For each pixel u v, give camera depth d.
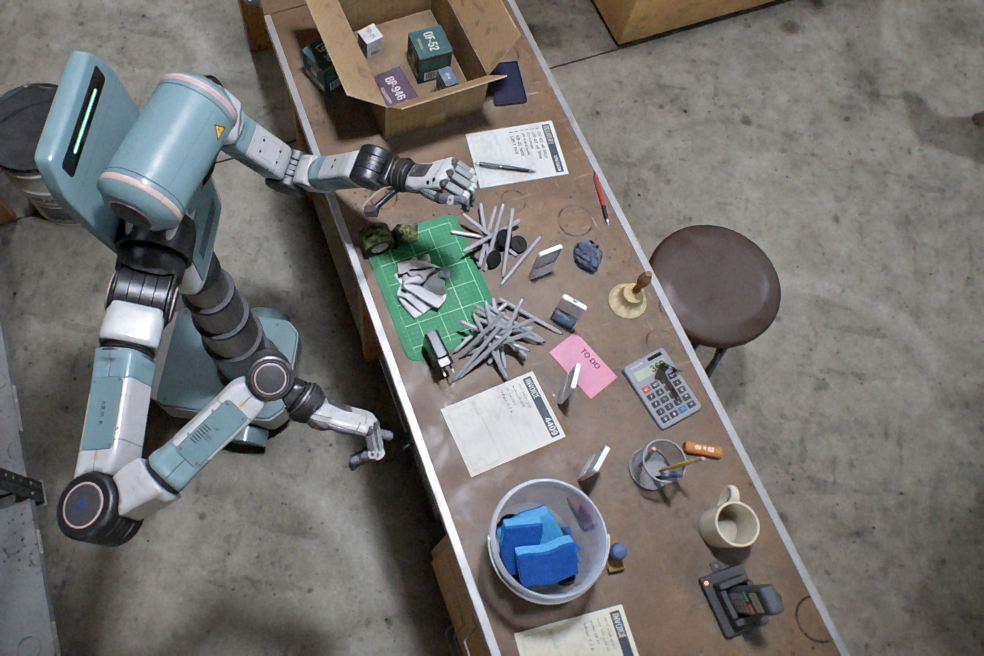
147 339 1.266
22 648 2.205
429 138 1.884
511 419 1.623
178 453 1.157
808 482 2.502
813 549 2.425
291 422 2.564
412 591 2.371
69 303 2.717
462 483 1.576
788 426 2.570
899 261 2.799
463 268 1.752
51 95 2.571
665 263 2.028
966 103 3.059
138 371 1.257
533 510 1.407
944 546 2.431
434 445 1.604
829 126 3.015
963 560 2.416
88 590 2.365
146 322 1.275
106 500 1.141
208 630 2.326
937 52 3.152
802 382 2.627
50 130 1.152
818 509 2.471
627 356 1.679
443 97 1.801
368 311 1.728
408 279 1.688
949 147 2.982
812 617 1.486
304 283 2.751
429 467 1.586
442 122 1.897
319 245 2.807
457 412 1.628
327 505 2.465
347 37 1.796
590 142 2.980
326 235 2.711
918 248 2.820
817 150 2.973
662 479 1.527
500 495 1.567
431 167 1.440
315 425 1.196
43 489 2.474
